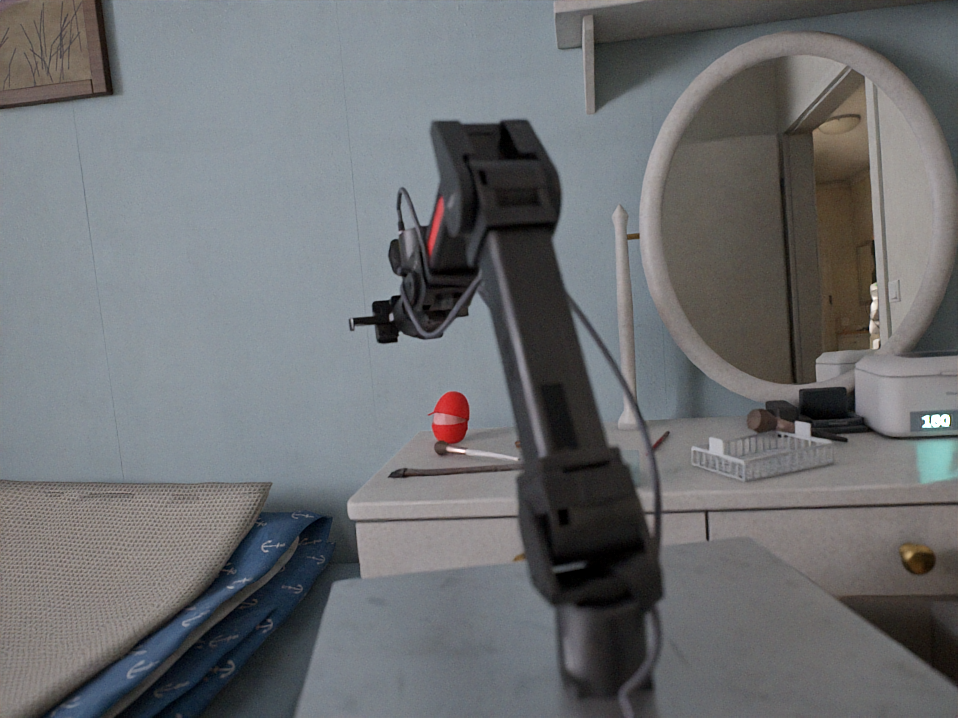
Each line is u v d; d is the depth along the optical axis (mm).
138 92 1297
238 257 1308
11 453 1424
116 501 1238
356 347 1298
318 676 500
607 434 1134
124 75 1297
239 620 949
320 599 1138
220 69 1271
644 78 1174
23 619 998
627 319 1139
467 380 1277
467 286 776
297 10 1239
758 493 796
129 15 1282
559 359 501
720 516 810
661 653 495
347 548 1348
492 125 620
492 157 607
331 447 1328
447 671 493
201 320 1333
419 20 1213
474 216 557
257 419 1342
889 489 776
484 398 1276
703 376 1218
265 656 968
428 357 1281
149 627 889
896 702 421
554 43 1187
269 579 1057
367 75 1236
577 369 501
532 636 533
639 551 475
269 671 929
